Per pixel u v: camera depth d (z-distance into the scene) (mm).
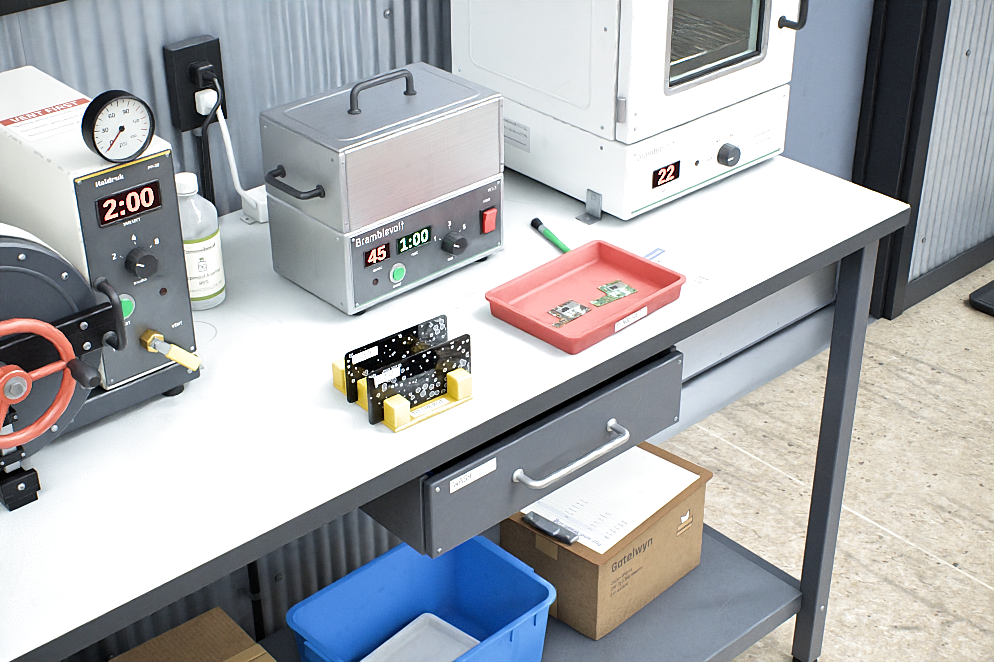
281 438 1651
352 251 1819
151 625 2392
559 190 2162
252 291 1940
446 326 1750
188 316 1685
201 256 1856
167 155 1584
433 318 1731
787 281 2005
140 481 1583
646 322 1867
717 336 3418
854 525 2961
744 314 3460
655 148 2061
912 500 3030
